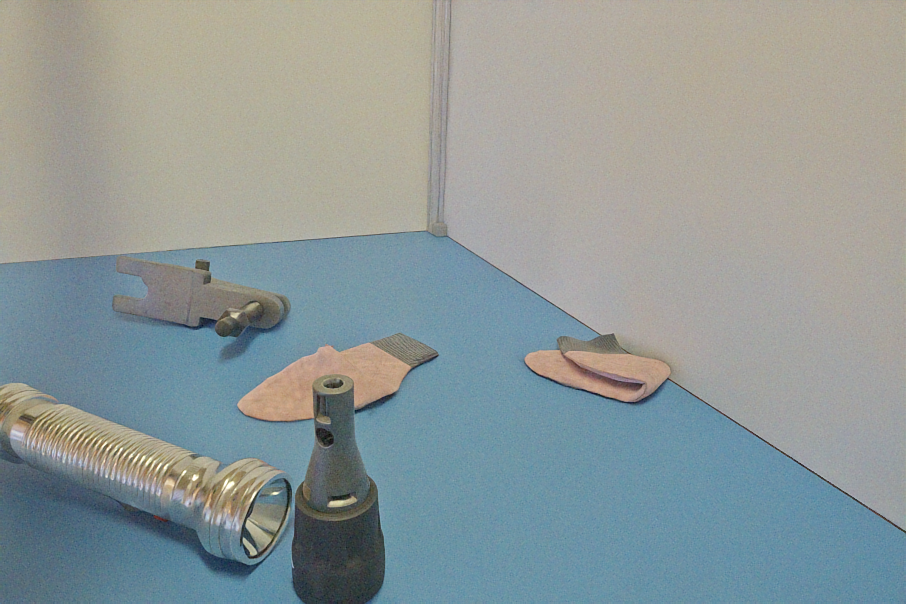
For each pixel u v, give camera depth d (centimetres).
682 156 51.6
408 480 41.3
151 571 33.2
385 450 44.3
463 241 92.0
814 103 40.7
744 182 46.4
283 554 34.7
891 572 35.2
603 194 61.5
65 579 32.4
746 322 47.6
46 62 72.1
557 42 65.4
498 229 81.8
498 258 82.7
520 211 76.2
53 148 75.3
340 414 28.7
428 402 50.6
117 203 80.2
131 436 36.1
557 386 53.9
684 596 33.1
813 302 42.4
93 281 72.7
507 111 76.3
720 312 49.8
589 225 64.1
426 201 97.7
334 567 30.2
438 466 42.8
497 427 47.6
